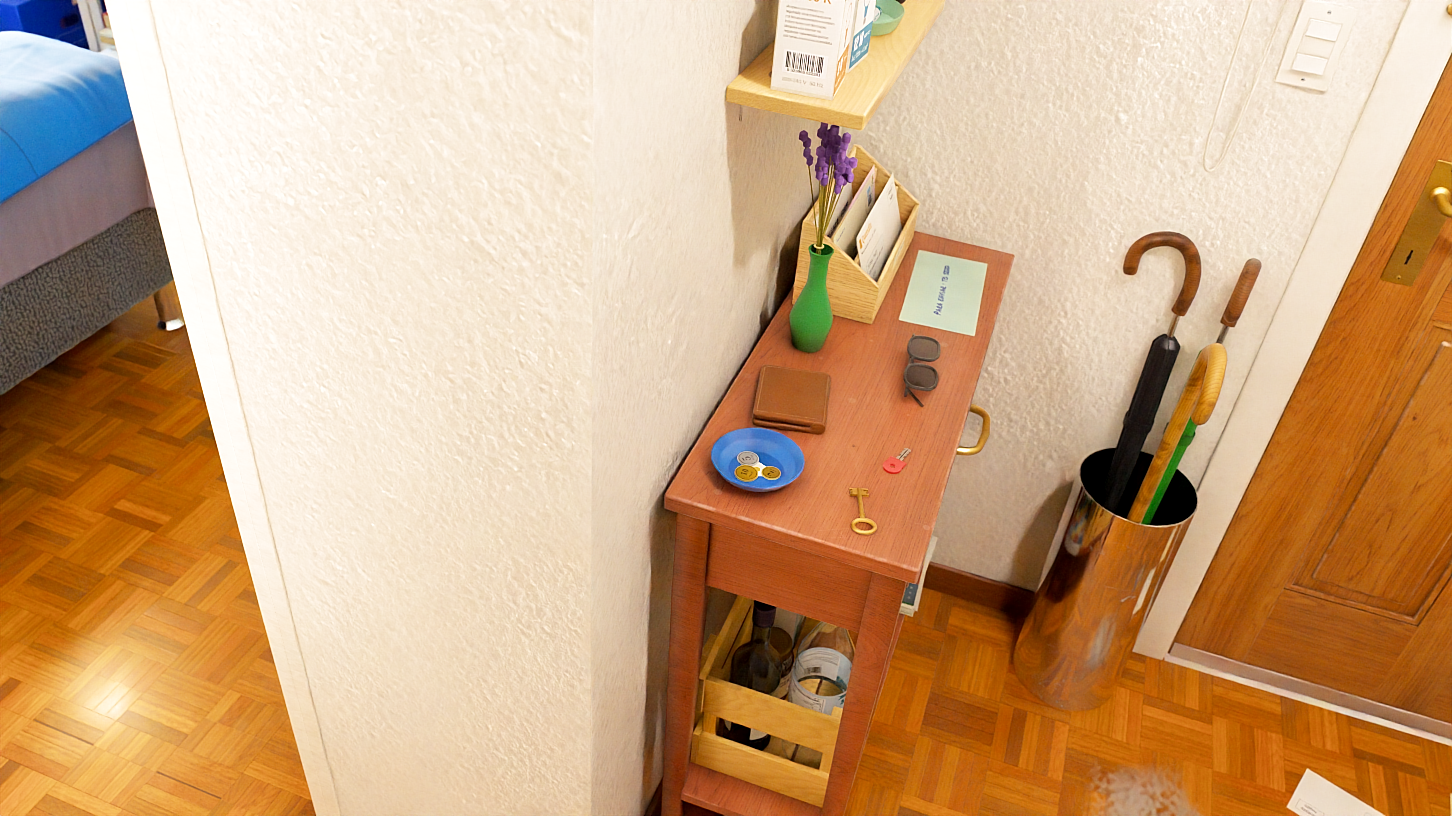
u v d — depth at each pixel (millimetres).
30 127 2167
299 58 910
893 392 1461
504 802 1479
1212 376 1441
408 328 1042
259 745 1868
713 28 1063
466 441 1103
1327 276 1659
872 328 1579
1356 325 1702
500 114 876
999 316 1899
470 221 946
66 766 1803
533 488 1109
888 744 1979
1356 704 2103
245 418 1201
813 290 1463
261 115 957
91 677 1945
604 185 908
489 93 869
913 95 1733
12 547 2169
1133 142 1661
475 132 893
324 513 1250
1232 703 2115
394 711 1442
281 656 1450
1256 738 2053
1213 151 1629
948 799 1899
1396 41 1455
